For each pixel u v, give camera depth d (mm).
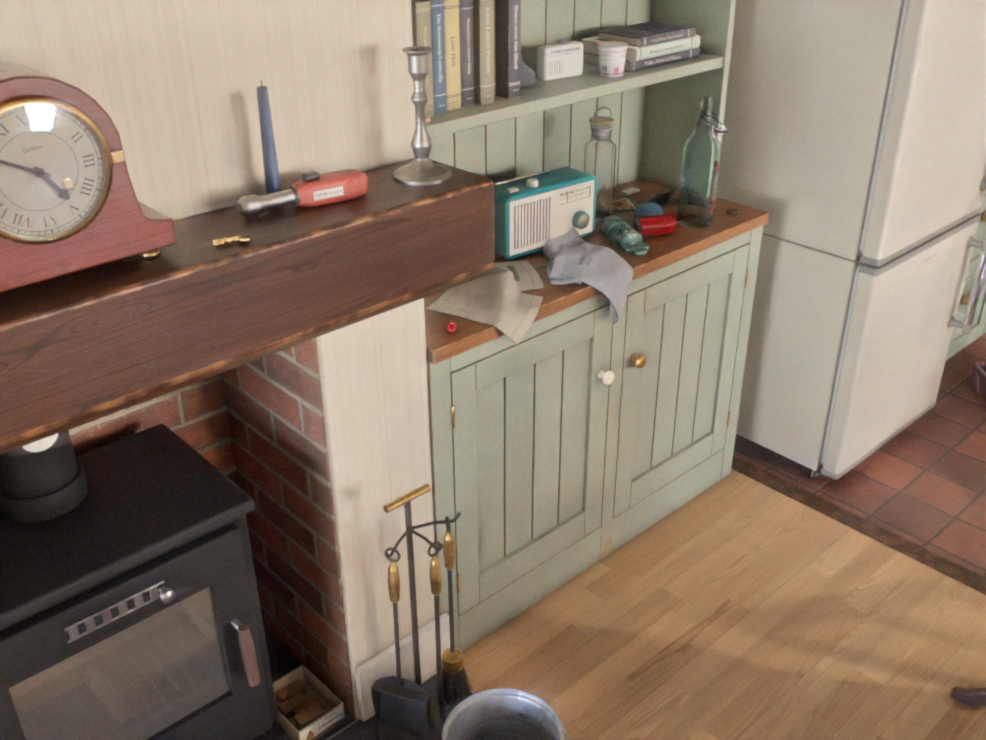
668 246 2256
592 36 2379
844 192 2437
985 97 2526
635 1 2440
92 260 1180
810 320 2634
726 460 2796
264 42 1377
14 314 1107
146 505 1621
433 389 1861
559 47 2134
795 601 2369
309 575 1988
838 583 2425
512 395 2043
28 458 1536
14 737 1472
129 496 1644
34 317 1110
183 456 1749
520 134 2329
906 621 2305
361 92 1518
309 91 1454
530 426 2123
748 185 2639
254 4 1347
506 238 2140
